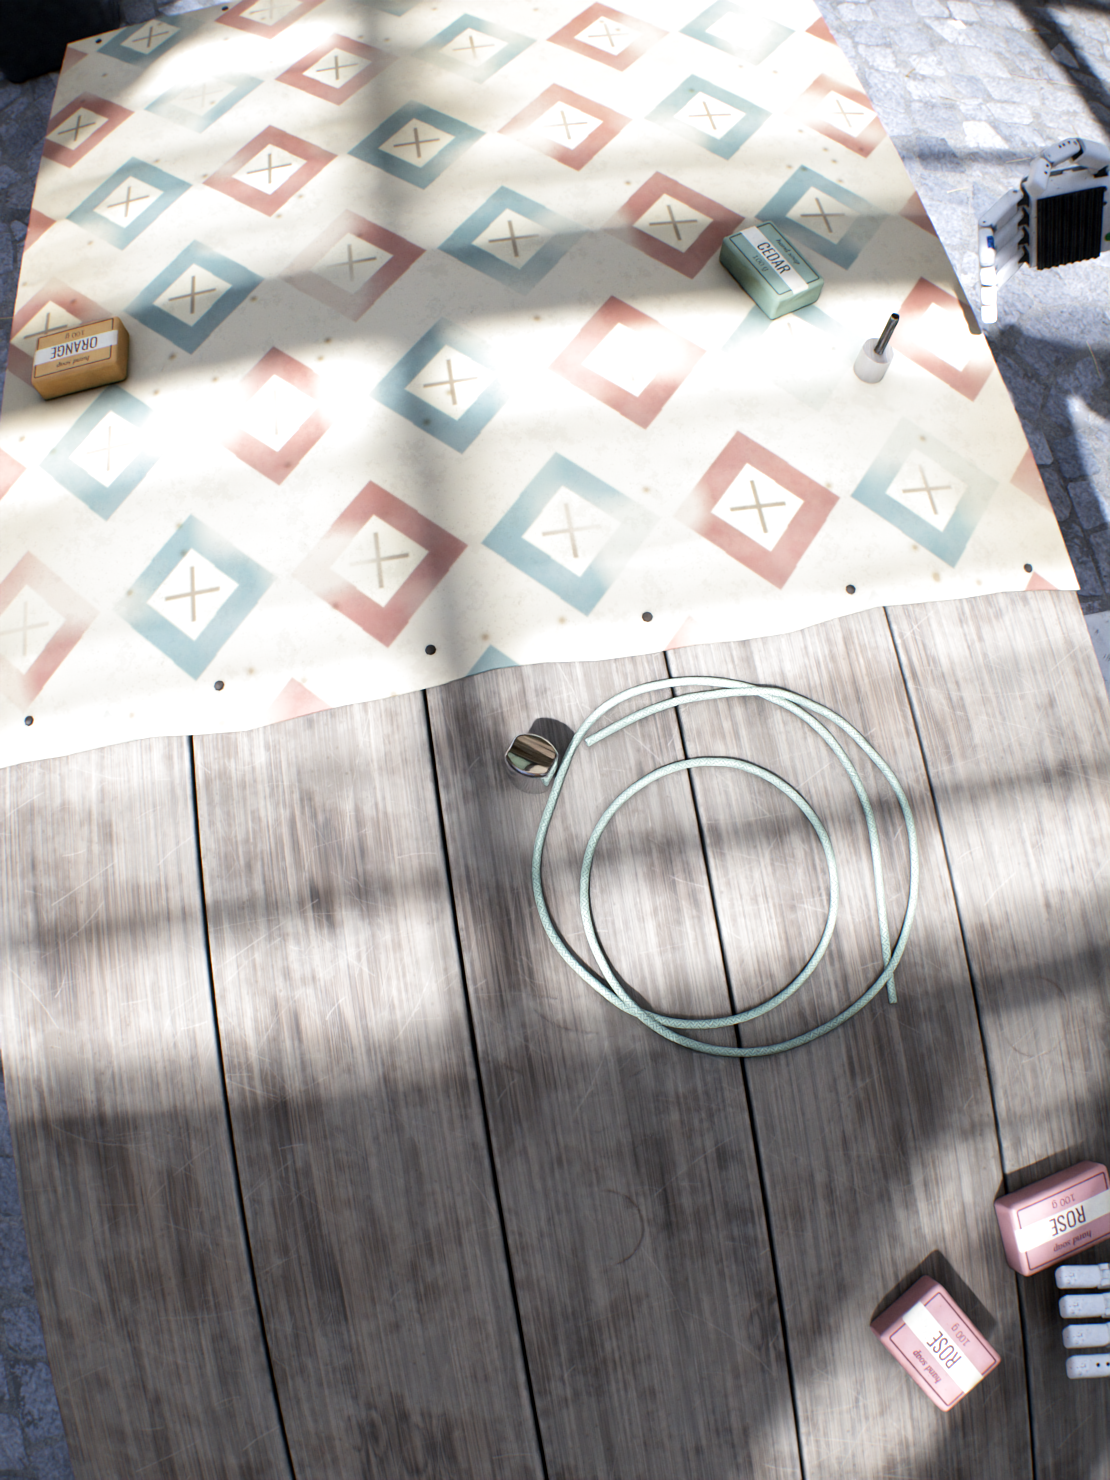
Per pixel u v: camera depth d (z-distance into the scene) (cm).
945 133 177.6
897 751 62.2
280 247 73.1
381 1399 52.0
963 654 63.9
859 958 58.8
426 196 74.3
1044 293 165.7
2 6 162.2
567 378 69.3
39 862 60.6
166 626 64.6
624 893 60.0
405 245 72.9
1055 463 155.9
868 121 77.3
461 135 76.3
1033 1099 56.3
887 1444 50.7
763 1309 53.4
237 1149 56.0
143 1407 51.5
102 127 78.2
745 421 68.3
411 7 81.9
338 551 65.8
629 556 65.6
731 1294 53.7
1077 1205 51.8
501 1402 52.0
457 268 72.1
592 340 70.2
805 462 67.5
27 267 73.6
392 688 63.3
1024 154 176.6
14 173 177.0
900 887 59.9
